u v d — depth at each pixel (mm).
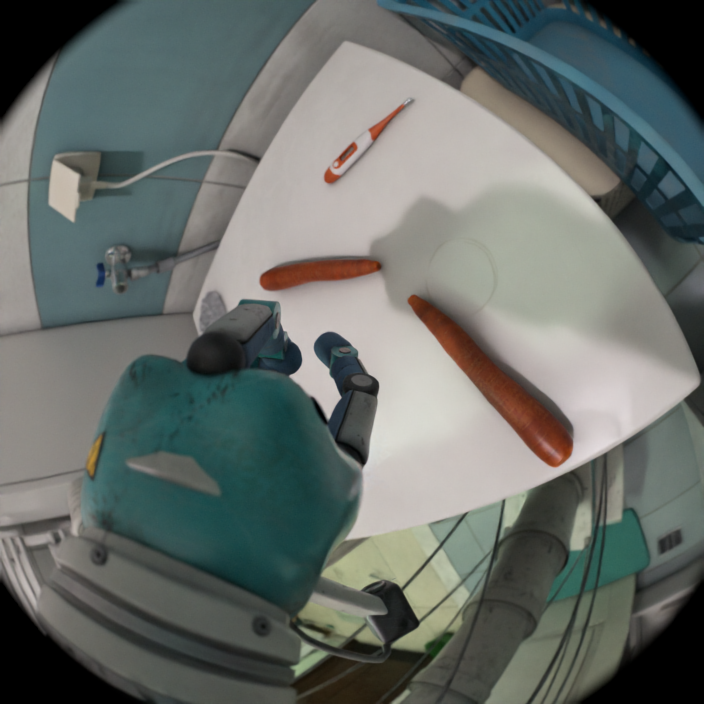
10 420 279
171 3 120
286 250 365
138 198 361
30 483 262
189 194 416
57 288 371
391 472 297
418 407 268
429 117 215
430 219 236
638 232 604
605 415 160
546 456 170
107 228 364
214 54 228
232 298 475
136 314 569
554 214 169
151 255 472
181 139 322
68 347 432
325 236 318
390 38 298
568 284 172
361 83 253
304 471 61
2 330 313
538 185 172
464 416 238
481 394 227
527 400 184
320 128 302
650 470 622
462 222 218
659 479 590
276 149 361
